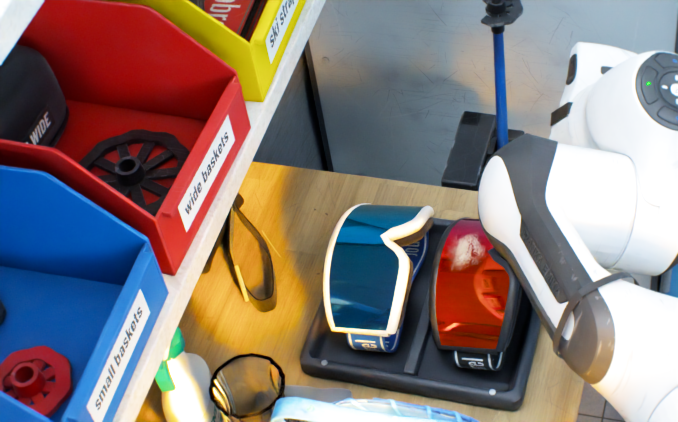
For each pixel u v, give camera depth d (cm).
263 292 136.8
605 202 94.6
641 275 201.5
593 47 110.3
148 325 81.1
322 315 130.8
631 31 163.1
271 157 182.2
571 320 84.0
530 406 122.8
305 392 125.1
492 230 96.8
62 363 79.8
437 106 185.2
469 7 168.4
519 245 92.3
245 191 147.5
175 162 91.7
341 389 125.0
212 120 86.4
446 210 141.5
